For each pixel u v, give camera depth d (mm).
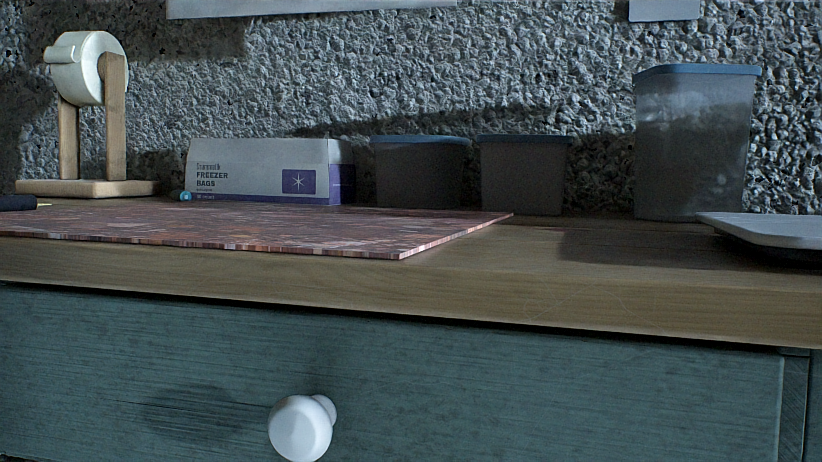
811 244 312
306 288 335
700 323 284
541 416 328
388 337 347
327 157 826
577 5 839
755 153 797
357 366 354
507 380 331
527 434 331
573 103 851
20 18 1084
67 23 1057
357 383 354
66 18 1057
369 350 351
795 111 780
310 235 417
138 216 540
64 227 432
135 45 1027
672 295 287
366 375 352
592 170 851
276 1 821
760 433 301
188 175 910
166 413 390
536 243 433
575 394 323
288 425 331
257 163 864
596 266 330
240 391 375
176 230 429
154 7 1012
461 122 894
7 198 581
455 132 896
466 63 886
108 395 400
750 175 801
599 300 295
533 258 356
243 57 978
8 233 402
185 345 383
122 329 394
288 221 524
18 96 1099
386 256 336
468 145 847
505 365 331
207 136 1005
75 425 409
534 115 864
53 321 408
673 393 310
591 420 321
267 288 341
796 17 773
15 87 1099
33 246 381
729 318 281
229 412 378
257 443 374
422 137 780
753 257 383
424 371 343
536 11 854
